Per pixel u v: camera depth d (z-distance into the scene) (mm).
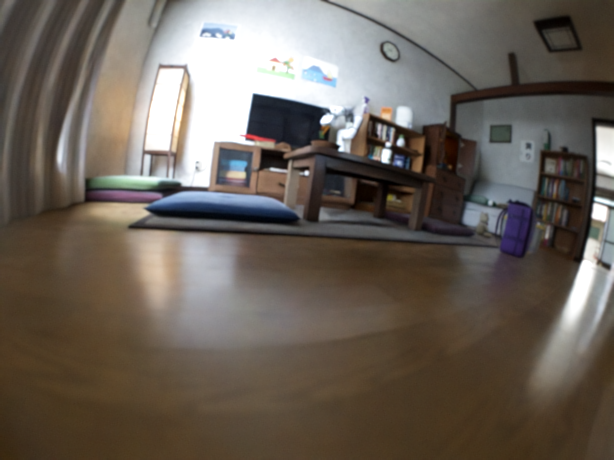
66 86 482
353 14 1809
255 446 116
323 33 1806
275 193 1742
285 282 399
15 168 344
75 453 54
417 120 2450
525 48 1231
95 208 771
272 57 1750
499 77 2072
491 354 225
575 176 1451
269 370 196
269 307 310
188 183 1851
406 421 144
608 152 1859
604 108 841
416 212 1249
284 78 1854
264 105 1683
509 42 1307
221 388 163
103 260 336
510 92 1653
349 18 1816
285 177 1734
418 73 2277
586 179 1277
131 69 1190
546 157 1911
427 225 1311
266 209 844
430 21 1611
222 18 1456
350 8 1759
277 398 164
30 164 405
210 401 147
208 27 1447
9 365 68
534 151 2097
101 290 248
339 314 316
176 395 142
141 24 1002
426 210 2363
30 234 341
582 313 315
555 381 145
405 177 1156
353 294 386
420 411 154
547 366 176
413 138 2366
